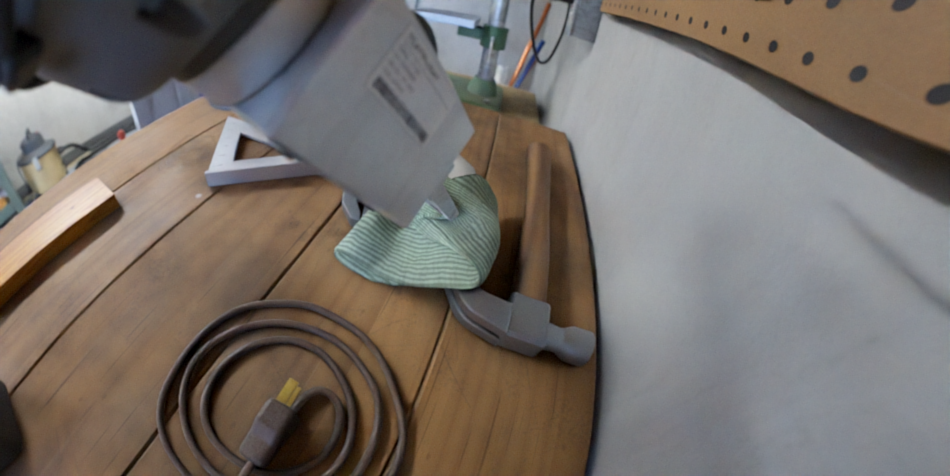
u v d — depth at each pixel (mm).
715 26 95
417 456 147
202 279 238
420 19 114
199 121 463
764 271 64
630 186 244
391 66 90
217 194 324
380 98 93
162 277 234
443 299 238
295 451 146
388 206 124
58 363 151
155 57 53
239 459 134
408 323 221
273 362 191
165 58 55
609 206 283
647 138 224
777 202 63
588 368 184
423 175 129
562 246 286
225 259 256
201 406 155
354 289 243
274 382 180
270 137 77
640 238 203
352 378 186
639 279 186
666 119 191
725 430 51
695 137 146
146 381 164
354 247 255
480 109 548
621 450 114
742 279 79
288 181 348
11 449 75
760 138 78
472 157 410
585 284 248
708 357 85
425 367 194
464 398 176
